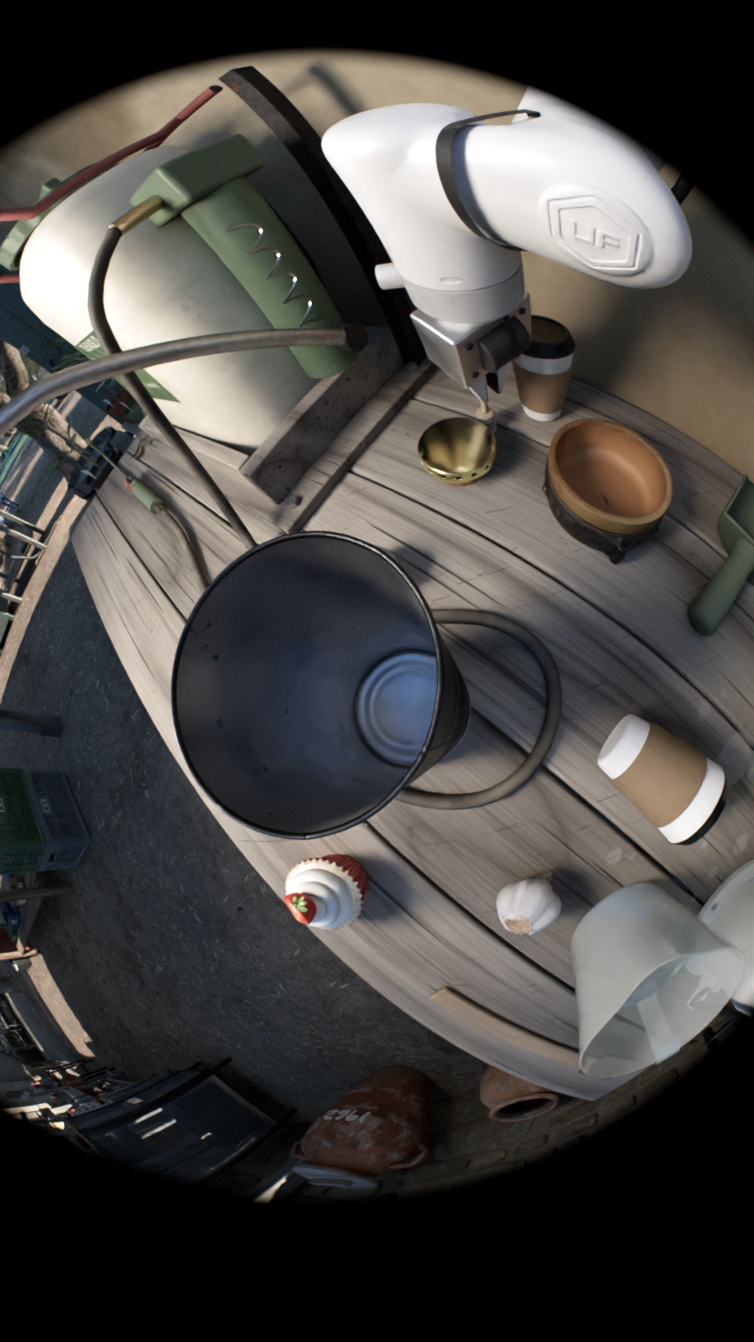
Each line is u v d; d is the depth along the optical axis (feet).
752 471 0.483
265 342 0.654
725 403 0.425
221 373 0.899
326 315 0.757
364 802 0.437
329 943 0.807
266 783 0.460
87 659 6.096
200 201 0.351
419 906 0.749
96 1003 3.970
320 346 0.841
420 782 0.859
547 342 0.626
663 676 0.627
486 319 0.443
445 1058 1.702
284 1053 2.392
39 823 4.232
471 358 0.591
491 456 0.885
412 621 0.634
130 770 4.781
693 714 0.555
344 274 1.127
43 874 4.687
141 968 3.740
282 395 1.068
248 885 3.448
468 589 0.937
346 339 0.773
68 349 3.842
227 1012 2.936
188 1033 2.975
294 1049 2.374
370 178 0.183
